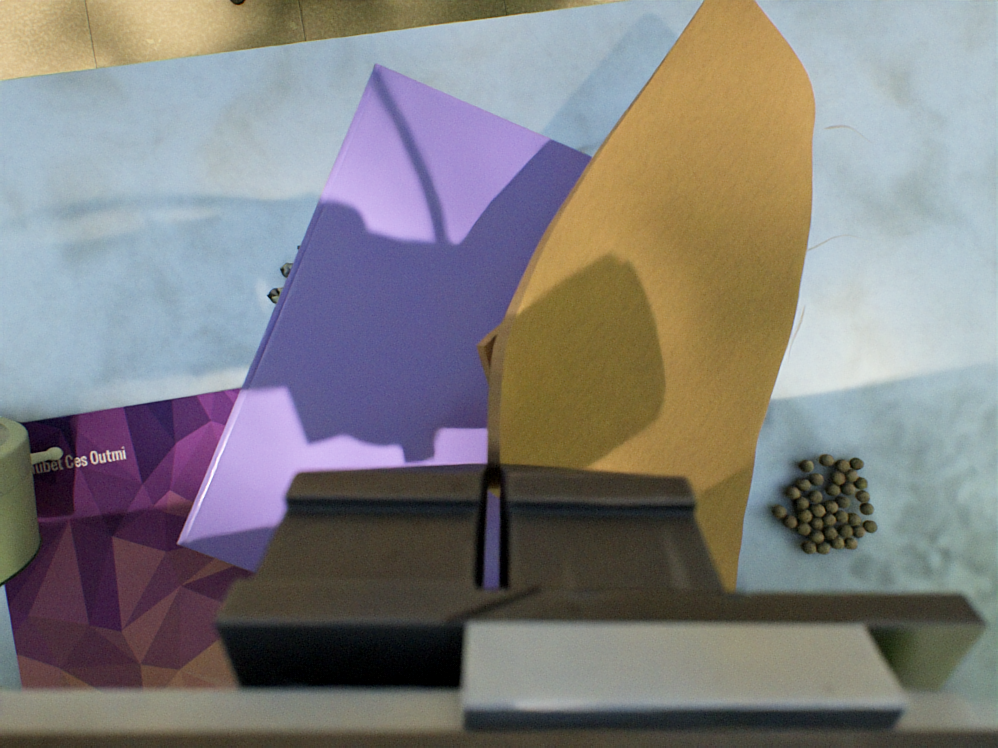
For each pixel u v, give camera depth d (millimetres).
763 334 229
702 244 207
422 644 57
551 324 166
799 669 52
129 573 270
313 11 1095
